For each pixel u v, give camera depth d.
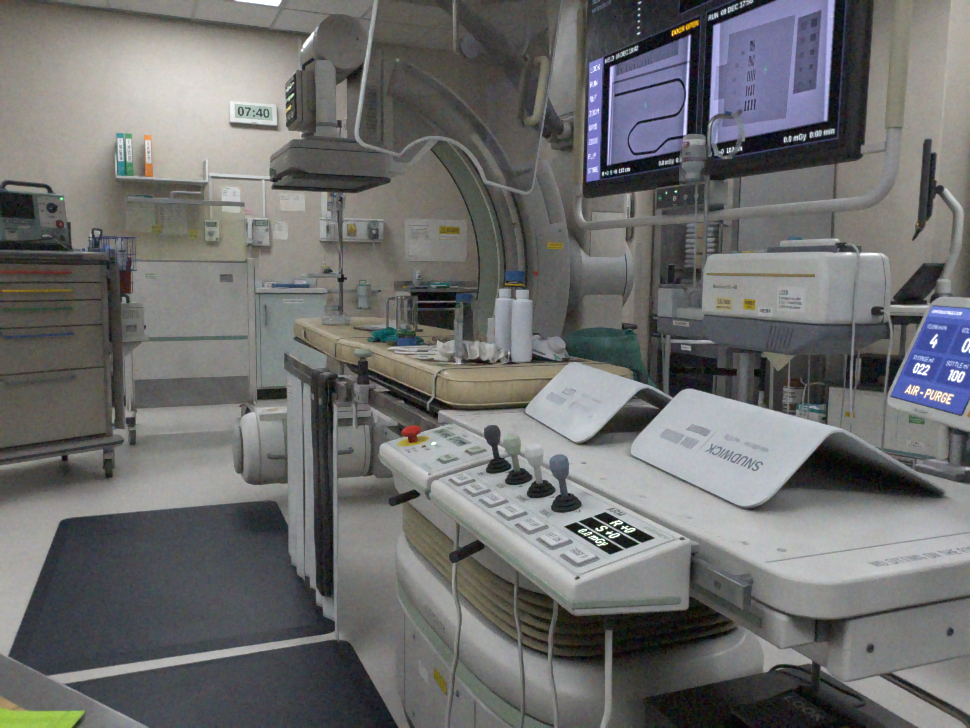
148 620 2.573
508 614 1.525
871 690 2.221
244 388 5.604
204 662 2.317
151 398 5.390
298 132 7.177
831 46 2.147
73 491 4.065
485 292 4.250
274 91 7.068
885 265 1.500
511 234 3.997
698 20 2.618
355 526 3.554
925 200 3.309
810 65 2.211
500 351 1.991
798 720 1.138
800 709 1.165
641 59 2.901
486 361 2.012
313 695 2.132
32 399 4.042
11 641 2.456
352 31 3.599
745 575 0.875
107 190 6.668
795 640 0.846
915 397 1.345
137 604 2.693
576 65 3.336
